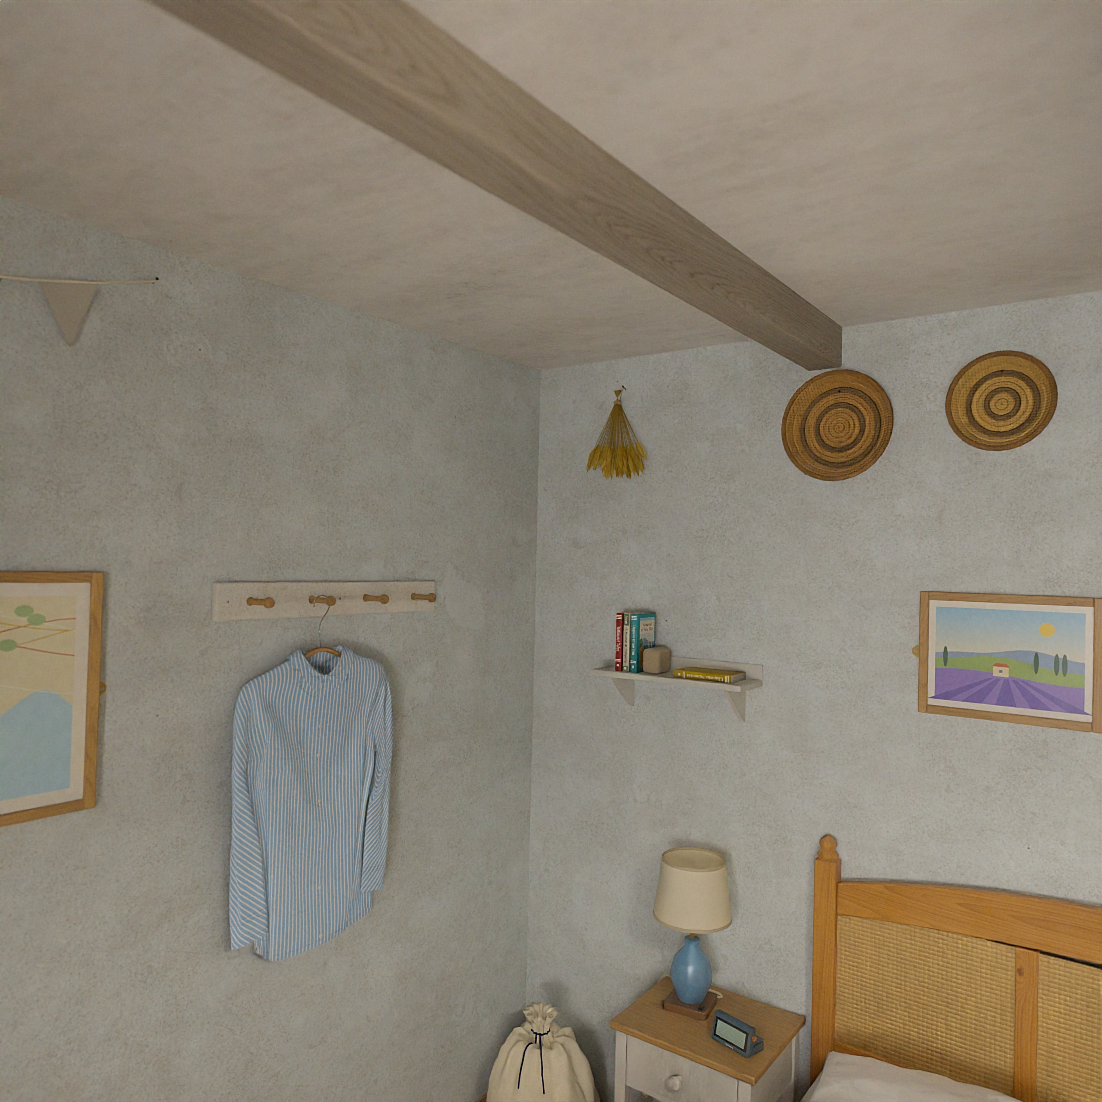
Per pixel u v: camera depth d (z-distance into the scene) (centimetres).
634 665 256.3
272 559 209.9
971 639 213.7
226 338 199.0
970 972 209.4
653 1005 240.4
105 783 177.7
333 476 224.8
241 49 93.2
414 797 250.5
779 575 244.7
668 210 154.4
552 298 215.6
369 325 234.1
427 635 254.0
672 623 264.8
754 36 106.7
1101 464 199.0
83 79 120.0
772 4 100.5
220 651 198.8
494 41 109.0
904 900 217.8
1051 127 126.9
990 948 206.9
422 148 114.8
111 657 178.4
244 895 197.0
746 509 251.1
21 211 163.4
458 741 265.6
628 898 272.0
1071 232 166.0
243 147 139.0
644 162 141.0
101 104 126.6
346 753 222.7
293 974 216.6
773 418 246.7
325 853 216.9
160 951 187.9
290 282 207.7
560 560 290.7
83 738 173.1
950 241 172.0
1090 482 200.2
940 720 218.5
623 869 273.4
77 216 169.5
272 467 209.6
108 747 178.1
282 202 160.5
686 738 261.1
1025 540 207.9
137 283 181.8
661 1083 223.5
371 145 137.3
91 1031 176.1
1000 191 148.7
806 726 239.1
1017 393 208.4
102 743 177.1
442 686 259.5
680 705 262.5
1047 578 205.0
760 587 248.0
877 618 228.3
